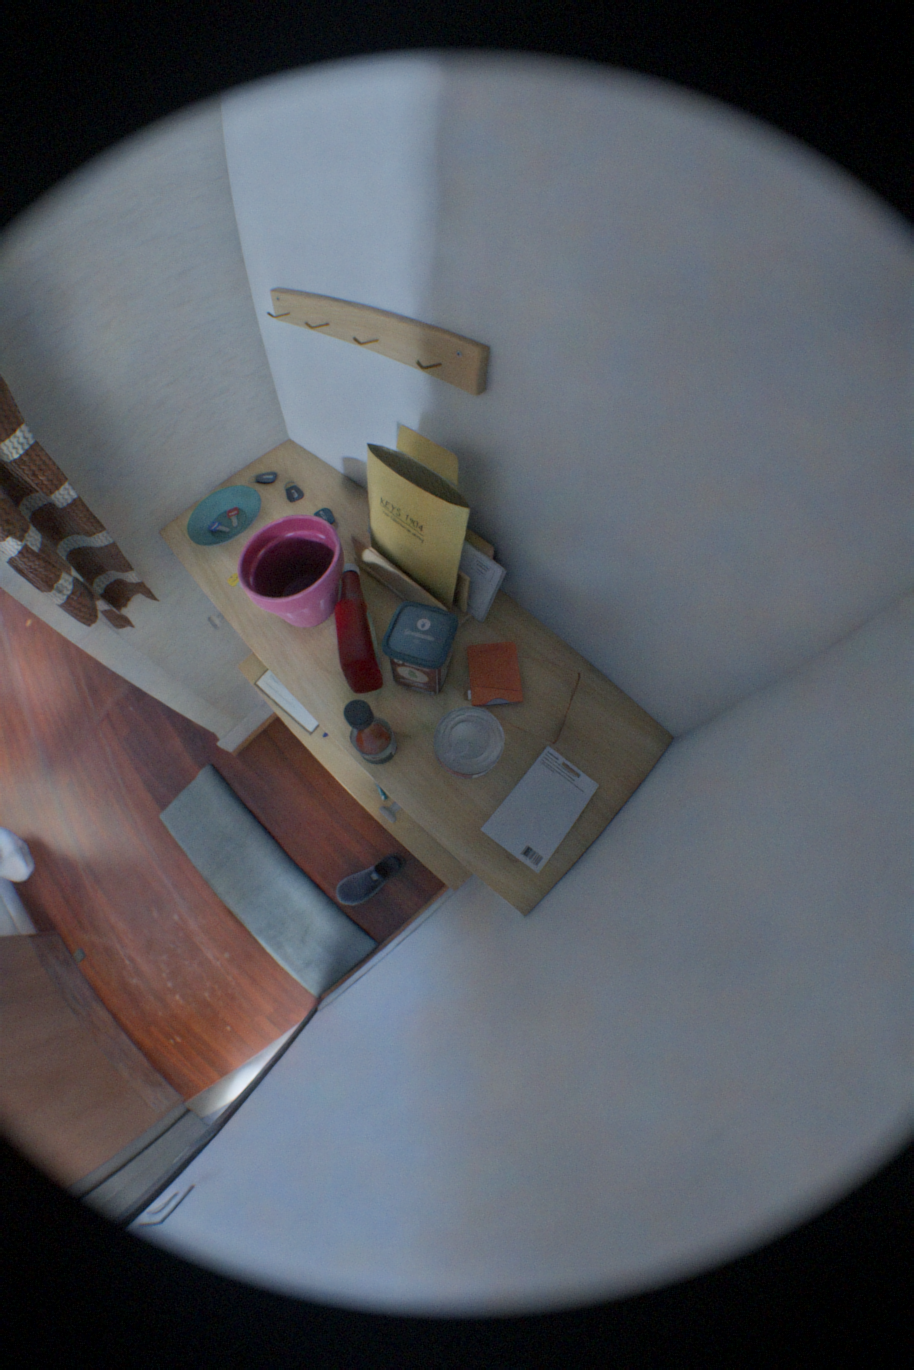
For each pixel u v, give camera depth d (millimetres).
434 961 683
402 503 498
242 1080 1057
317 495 737
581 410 338
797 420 203
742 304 165
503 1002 330
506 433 425
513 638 651
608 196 147
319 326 414
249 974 1245
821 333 140
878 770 156
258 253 373
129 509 617
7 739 1452
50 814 1362
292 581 654
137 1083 837
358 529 710
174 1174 229
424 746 590
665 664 518
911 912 82
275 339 541
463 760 541
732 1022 122
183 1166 260
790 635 338
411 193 213
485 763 541
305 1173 185
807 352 159
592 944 306
